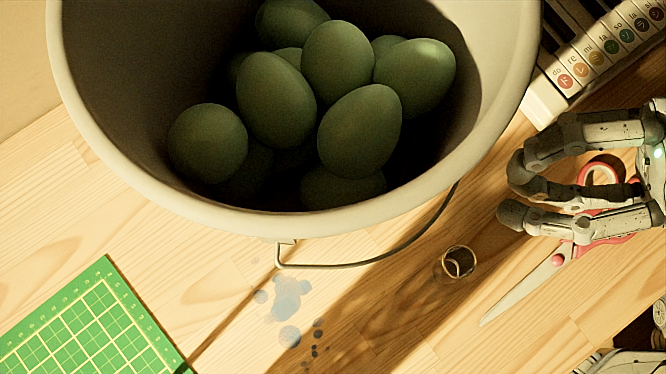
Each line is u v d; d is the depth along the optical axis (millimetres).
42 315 591
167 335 588
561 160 624
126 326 588
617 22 611
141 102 482
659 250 603
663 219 445
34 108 627
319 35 494
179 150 452
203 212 344
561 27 599
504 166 623
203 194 511
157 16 502
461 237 607
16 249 608
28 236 611
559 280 597
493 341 585
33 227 613
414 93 482
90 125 356
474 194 617
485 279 598
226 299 596
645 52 630
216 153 450
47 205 618
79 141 633
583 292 594
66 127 637
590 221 454
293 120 479
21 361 581
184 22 542
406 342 585
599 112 500
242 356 583
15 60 551
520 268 600
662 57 649
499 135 356
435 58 471
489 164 624
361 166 474
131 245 608
